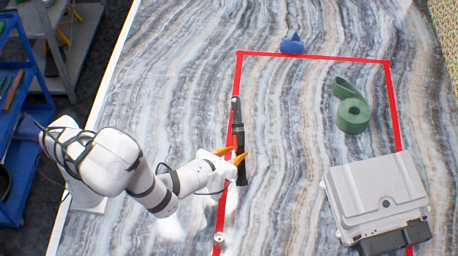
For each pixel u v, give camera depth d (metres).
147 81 1.709
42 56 3.004
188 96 1.657
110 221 1.362
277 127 1.563
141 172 0.903
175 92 1.671
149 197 0.978
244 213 1.372
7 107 2.219
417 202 1.293
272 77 1.704
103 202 1.384
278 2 1.980
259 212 1.372
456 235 1.291
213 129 1.565
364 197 1.292
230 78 1.706
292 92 1.657
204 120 1.589
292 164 1.472
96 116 1.618
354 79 1.691
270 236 1.324
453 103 1.612
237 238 1.323
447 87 1.661
